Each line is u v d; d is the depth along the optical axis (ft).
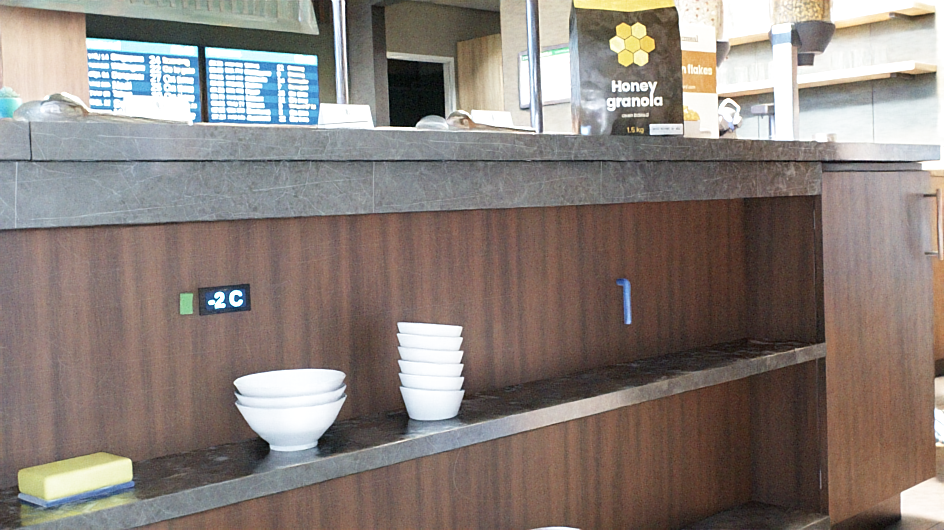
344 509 5.241
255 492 4.180
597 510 6.552
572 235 6.374
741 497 7.643
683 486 7.160
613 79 6.040
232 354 4.809
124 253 4.455
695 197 6.171
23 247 4.168
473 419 5.093
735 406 7.579
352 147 4.409
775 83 8.273
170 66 22.005
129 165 3.814
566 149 5.309
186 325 4.652
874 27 15.694
